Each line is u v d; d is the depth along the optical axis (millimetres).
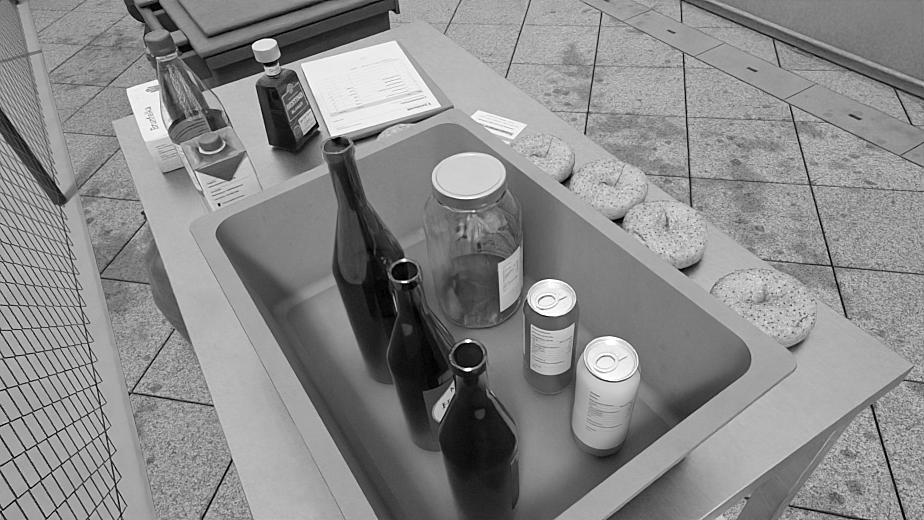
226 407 723
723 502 602
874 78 2578
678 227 831
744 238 2009
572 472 628
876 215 2033
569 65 2882
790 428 649
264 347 578
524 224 772
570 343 623
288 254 790
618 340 564
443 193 636
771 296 732
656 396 672
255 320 603
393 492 629
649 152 2369
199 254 913
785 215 2068
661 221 837
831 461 1478
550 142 978
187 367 1828
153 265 1615
